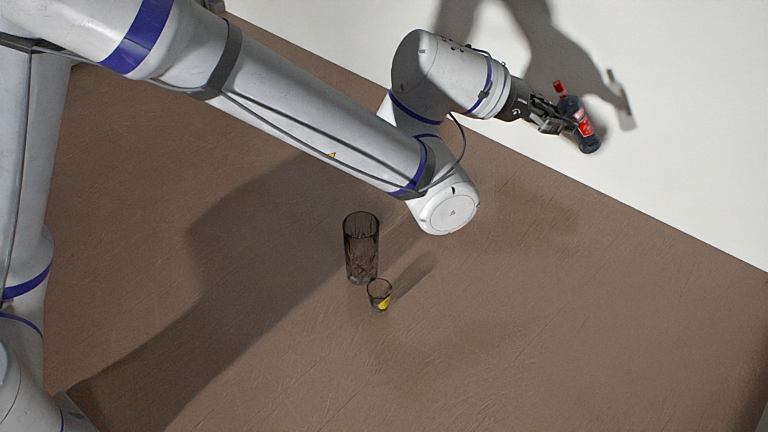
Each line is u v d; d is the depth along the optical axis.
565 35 1.263
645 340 1.145
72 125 1.589
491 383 1.080
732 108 1.123
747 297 1.217
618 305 1.201
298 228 1.339
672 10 1.096
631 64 1.204
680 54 1.130
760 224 1.214
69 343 1.130
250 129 1.584
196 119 1.612
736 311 1.193
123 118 1.612
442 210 0.856
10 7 0.497
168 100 1.671
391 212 1.376
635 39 1.170
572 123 1.044
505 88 0.943
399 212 1.376
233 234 1.325
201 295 1.209
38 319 0.907
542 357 1.117
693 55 1.116
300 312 1.183
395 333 1.151
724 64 1.089
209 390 1.066
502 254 1.291
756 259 1.262
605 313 1.187
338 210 1.379
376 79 1.728
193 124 1.597
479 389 1.071
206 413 1.036
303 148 0.736
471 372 1.094
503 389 1.072
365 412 1.039
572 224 1.354
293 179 1.450
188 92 0.633
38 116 0.710
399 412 1.040
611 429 1.022
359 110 0.752
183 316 1.174
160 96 1.684
